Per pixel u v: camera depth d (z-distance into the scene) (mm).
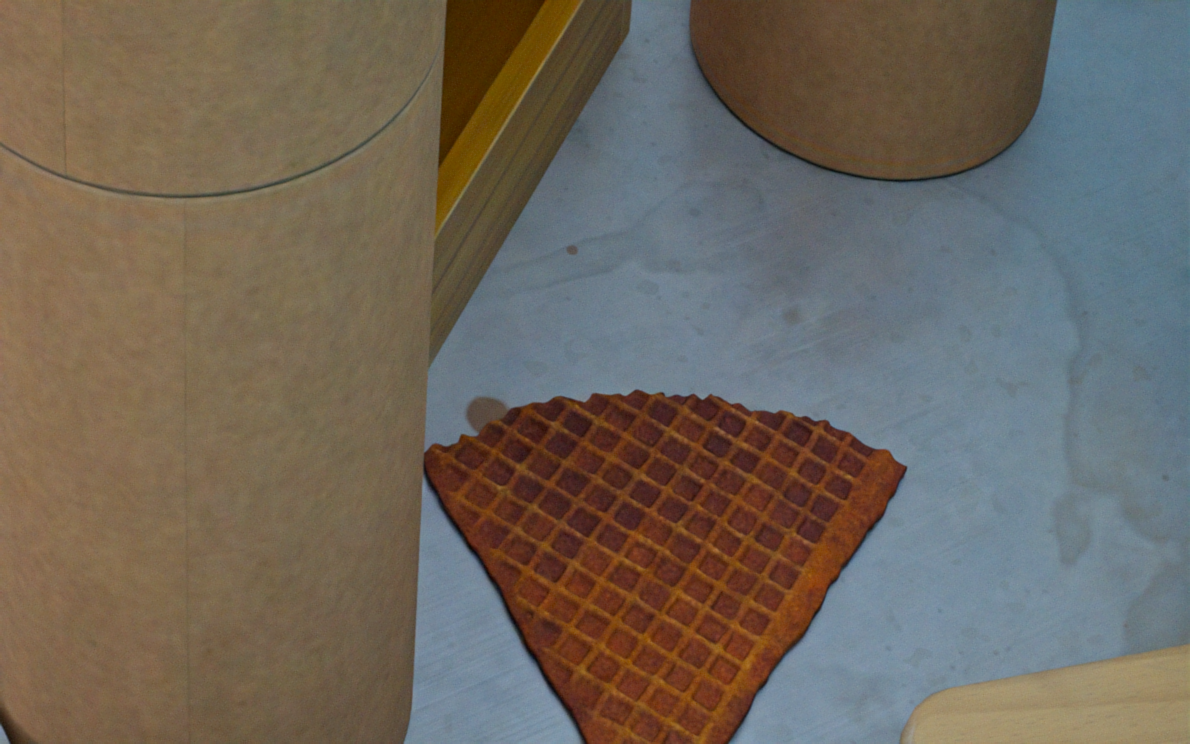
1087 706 482
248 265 420
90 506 442
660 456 559
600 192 611
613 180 614
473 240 578
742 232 607
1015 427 577
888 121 614
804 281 599
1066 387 586
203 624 454
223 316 424
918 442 572
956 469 568
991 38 610
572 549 542
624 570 540
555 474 553
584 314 586
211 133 407
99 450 436
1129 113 646
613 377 576
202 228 415
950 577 549
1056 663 537
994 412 579
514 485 550
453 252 568
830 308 595
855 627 539
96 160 409
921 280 603
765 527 550
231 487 441
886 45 604
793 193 617
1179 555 558
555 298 589
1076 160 633
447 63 622
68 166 410
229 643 457
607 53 635
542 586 535
